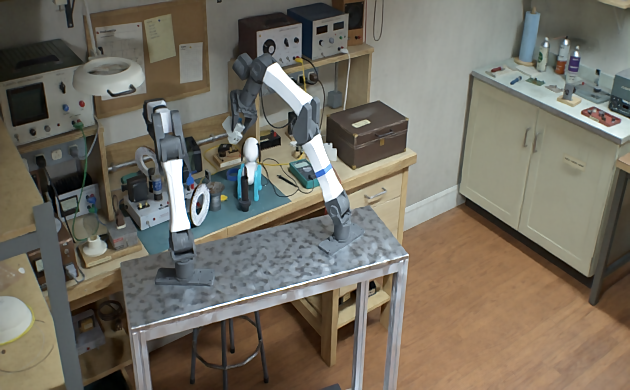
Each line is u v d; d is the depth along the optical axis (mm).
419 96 3859
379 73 3582
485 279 3804
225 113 3002
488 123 4048
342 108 3387
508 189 4026
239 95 2323
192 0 2718
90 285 2147
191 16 2746
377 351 3284
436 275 3822
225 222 2455
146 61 2689
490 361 3250
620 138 3297
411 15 3581
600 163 3437
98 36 2527
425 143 4050
